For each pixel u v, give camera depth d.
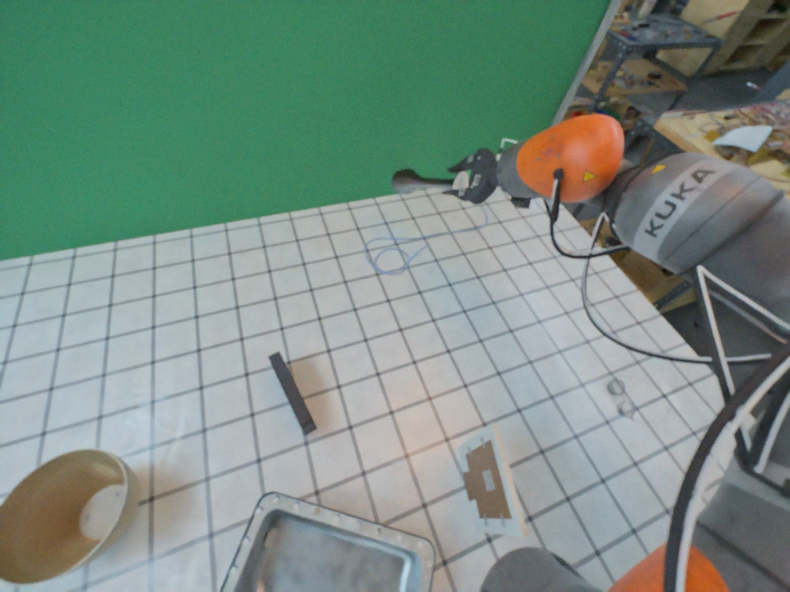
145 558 0.578
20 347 0.755
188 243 0.967
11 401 0.692
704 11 3.914
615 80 2.705
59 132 0.698
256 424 0.715
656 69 2.967
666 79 2.861
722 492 0.322
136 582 0.560
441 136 1.048
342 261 0.987
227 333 0.824
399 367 0.820
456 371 0.829
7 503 0.514
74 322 0.800
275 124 0.840
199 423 0.705
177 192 0.891
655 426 0.802
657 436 0.789
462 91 0.950
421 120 0.978
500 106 1.036
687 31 2.556
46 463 0.543
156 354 0.777
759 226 0.355
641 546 0.662
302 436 0.711
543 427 0.773
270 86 0.768
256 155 0.887
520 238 1.118
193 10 0.622
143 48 0.640
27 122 0.667
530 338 0.904
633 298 1.021
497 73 0.943
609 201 0.568
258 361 0.793
